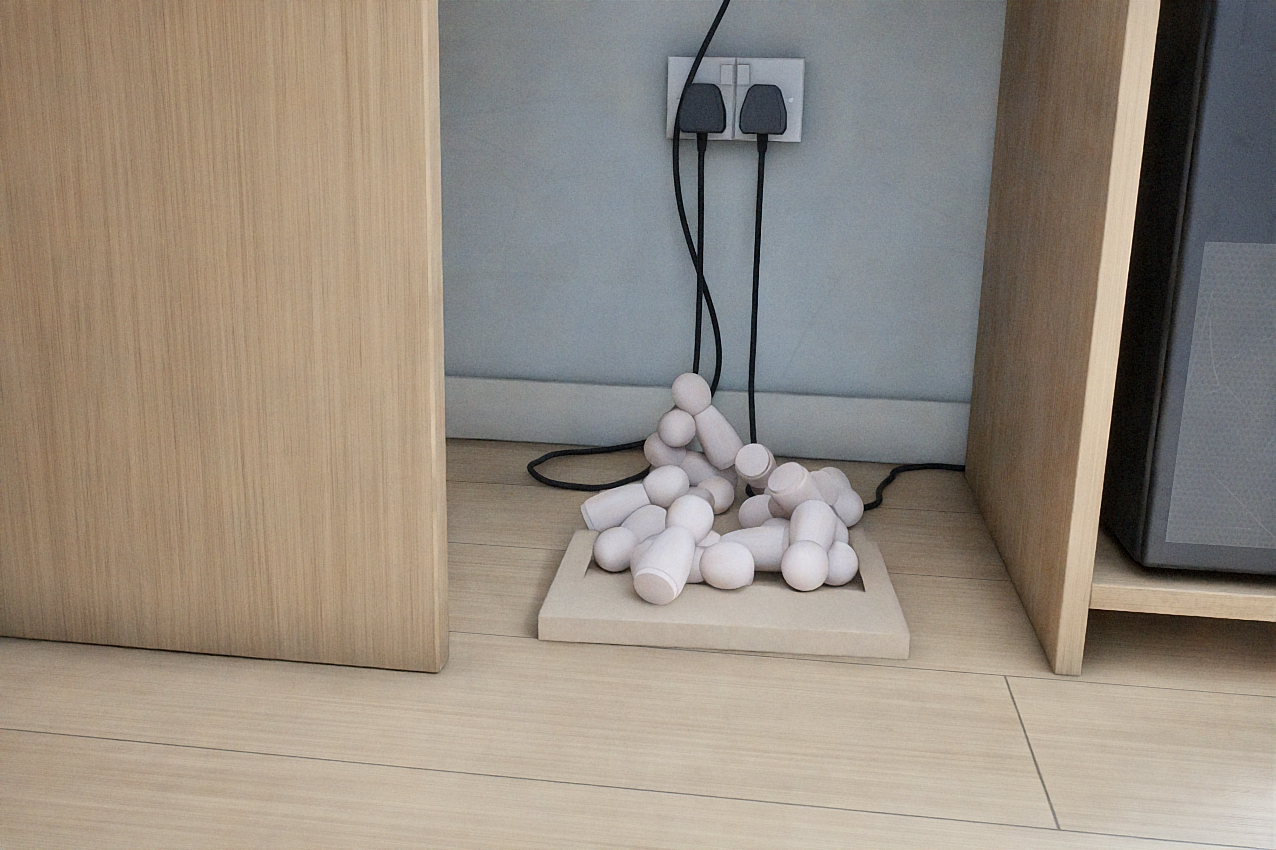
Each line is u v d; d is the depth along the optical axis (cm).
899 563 103.3
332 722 72.8
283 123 72.4
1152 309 80.4
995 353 114.7
